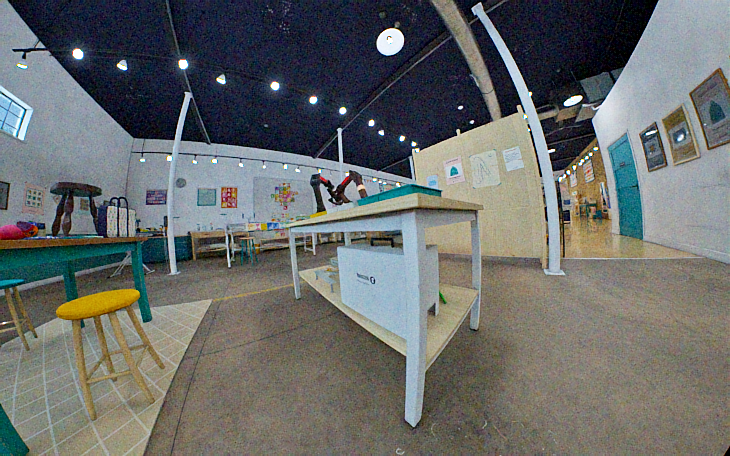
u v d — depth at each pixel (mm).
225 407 364
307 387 522
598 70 1421
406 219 376
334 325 1014
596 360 279
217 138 4229
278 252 4832
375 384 534
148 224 3126
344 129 5011
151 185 3200
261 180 5455
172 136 3404
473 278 794
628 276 588
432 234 2569
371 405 438
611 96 1118
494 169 1746
